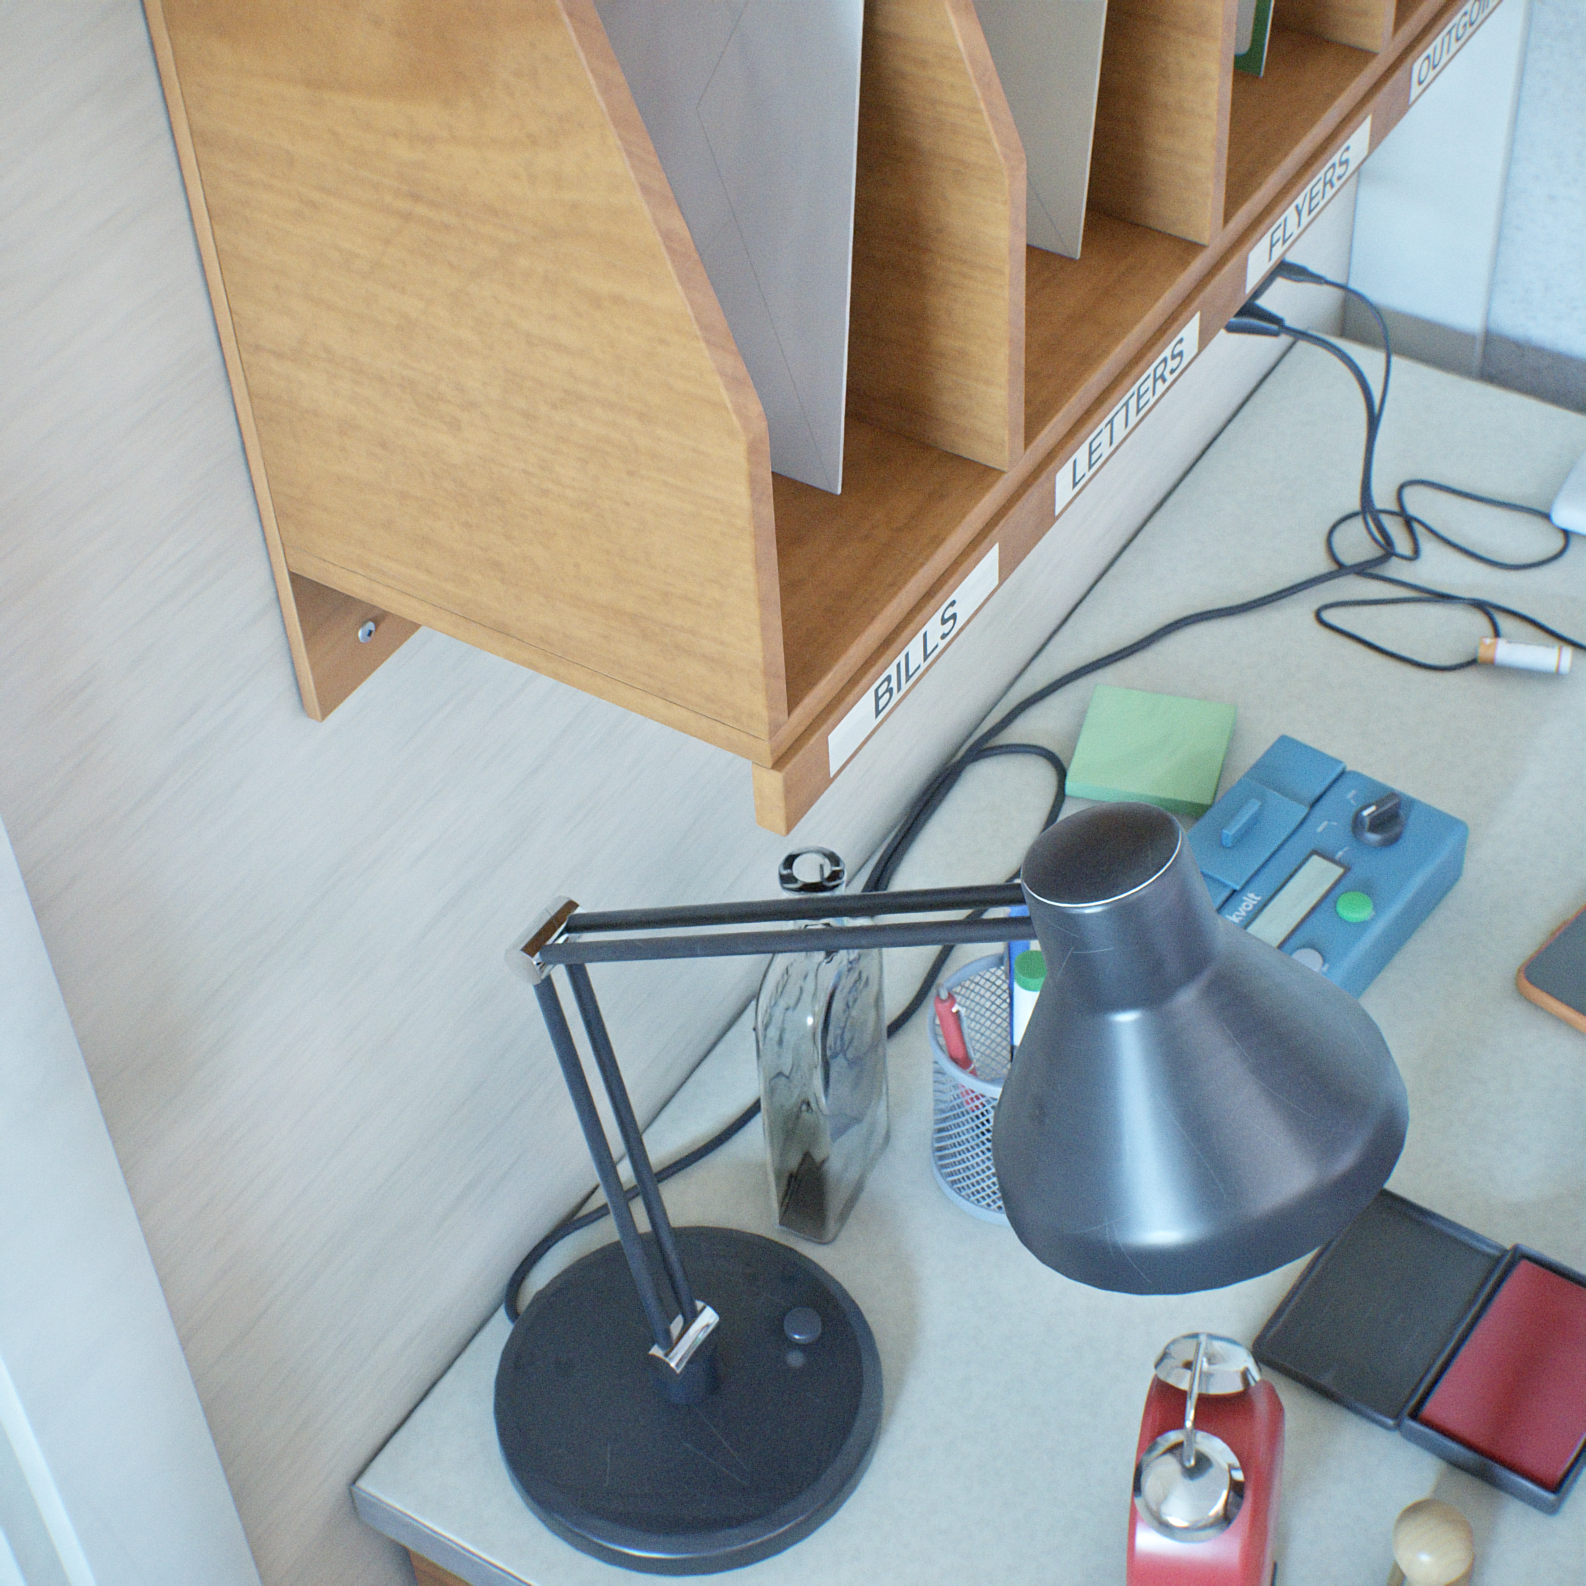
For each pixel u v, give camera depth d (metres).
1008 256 0.914
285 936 1.073
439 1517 1.250
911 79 0.890
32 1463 1.039
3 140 0.809
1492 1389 1.250
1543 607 1.615
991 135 0.887
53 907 0.950
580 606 0.900
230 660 0.984
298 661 1.010
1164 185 1.052
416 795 1.116
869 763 1.475
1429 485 1.691
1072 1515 1.234
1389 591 1.631
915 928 0.953
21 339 0.843
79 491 0.888
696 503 0.838
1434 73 1.194
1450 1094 1.380
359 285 0.860
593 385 0.830
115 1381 1.051
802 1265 1.309
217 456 0.939
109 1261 1.021
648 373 0.814
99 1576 1.089
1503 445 1.715
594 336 0.817
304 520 0.954
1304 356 1.786
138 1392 1.067
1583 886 1.468
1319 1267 1.312
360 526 0.938
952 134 0.895
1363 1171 0.905
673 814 1.308
